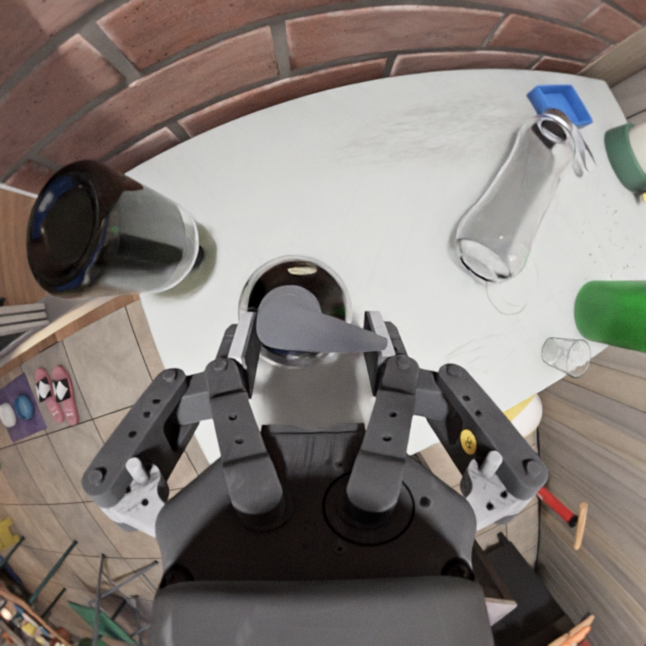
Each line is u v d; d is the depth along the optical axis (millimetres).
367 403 310
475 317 305
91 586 1273
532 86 282
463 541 61
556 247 301
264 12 160
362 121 286
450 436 112
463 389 106
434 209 295
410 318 304
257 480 70
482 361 309
